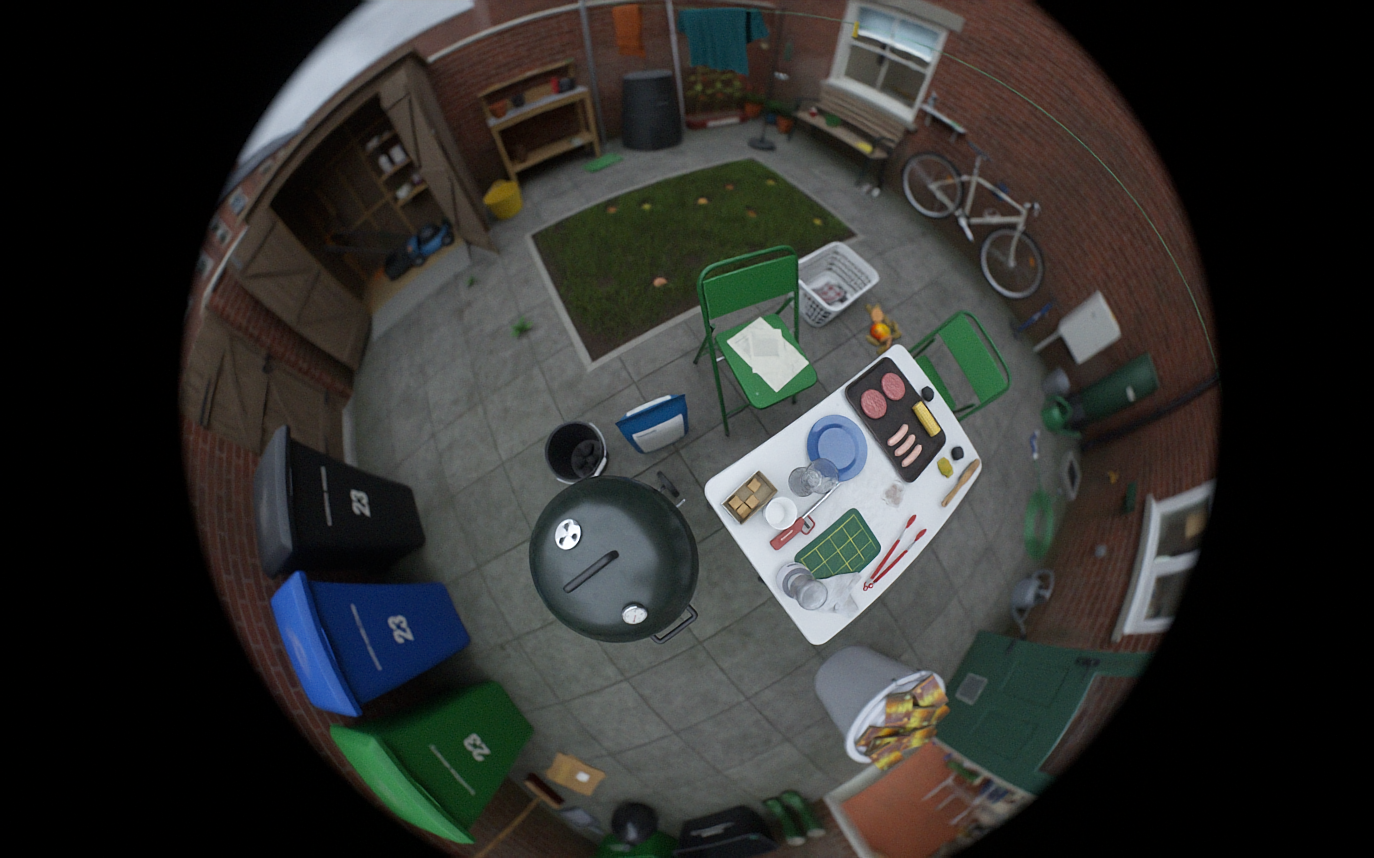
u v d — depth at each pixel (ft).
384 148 3.780
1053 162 2.669
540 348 5.740
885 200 8.256
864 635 3.965
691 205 7.380
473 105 4.940
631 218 6.907
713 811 2.312
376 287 6.409
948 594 4.116
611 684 3.623
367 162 3.606
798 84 8.155
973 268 7.410
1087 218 2.609
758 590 4.330
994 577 4.122
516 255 6.730
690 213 7.094
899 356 3.179
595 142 7.879
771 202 7.492
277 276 1.865
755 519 2.549
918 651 3.723
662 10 4.691
